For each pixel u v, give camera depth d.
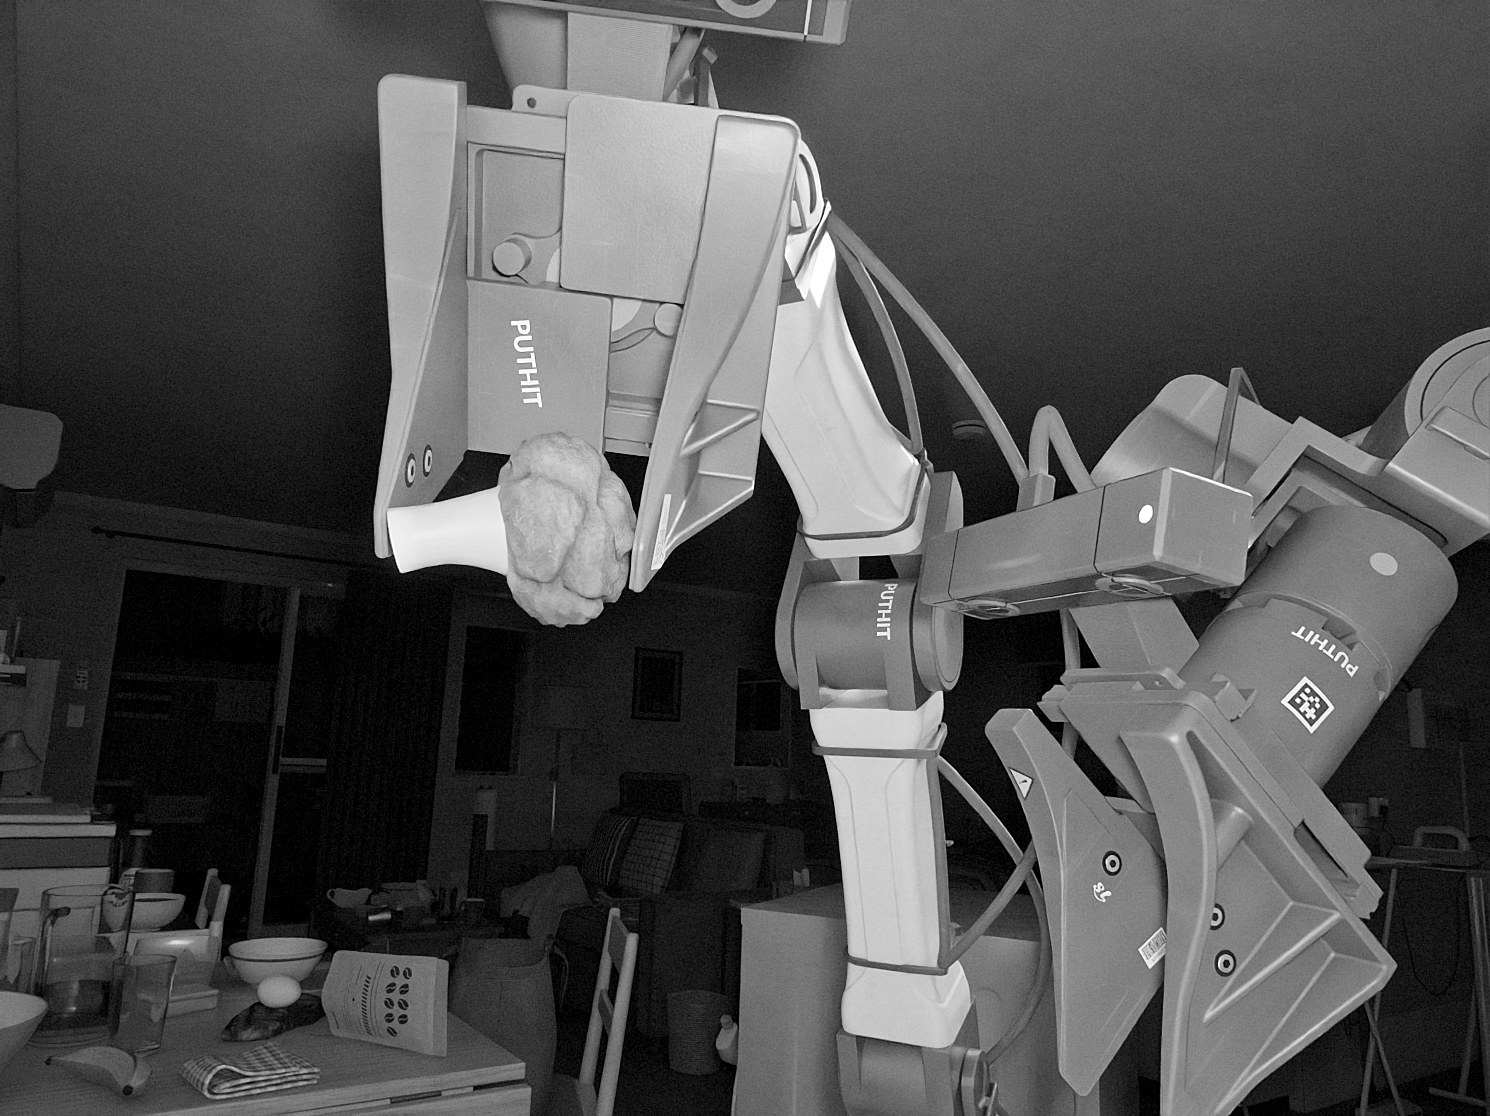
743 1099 1.785
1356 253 2.455
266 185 2.348
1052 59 1.827
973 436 3.783
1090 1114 1.539
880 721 0.550
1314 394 3.361
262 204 2.432
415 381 0.243
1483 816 4.667
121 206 2.468
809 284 0.434
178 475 5.006
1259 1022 0.295
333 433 4.219
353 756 6.061
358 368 3.474
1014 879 0.504
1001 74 1.872
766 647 8.000
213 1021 1.425
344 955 1.388
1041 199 2.276
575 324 0.288
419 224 0.257
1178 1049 0.286
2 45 1.867
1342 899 0.286
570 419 0.301
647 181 0.271
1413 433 0.327
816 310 0.442
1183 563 0.265
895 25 1.758
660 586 7.497
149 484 5.211
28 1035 1.107
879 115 2.004
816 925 1.780
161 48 1.894
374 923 3.951
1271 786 0.283
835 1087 1.717
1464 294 2.638
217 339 3.270
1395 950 4.057
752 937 1.829
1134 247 2.468
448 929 3.976
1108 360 3.151
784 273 0.420
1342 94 1.889
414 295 0.252
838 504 0.537
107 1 1.778
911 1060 0.578
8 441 3.413
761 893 4.264
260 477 4.980
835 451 0.506
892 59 1.844
